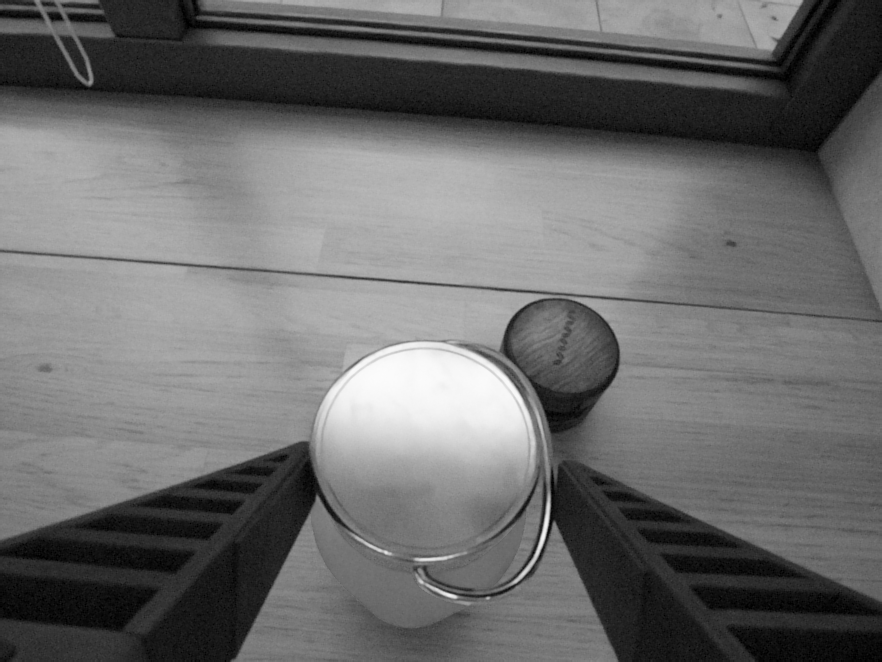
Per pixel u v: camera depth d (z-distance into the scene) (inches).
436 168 18.79
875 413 15.10
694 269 17.25
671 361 15.57
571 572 12.69
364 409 5.31
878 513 13.71
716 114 19.35
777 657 2.81
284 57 18.47
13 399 13.99
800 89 18.25
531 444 5.22
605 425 14.52
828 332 16.35
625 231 17.86
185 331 15.23
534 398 6.21
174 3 17.48
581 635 12.05
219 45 18.22
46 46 18.47
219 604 3.22
